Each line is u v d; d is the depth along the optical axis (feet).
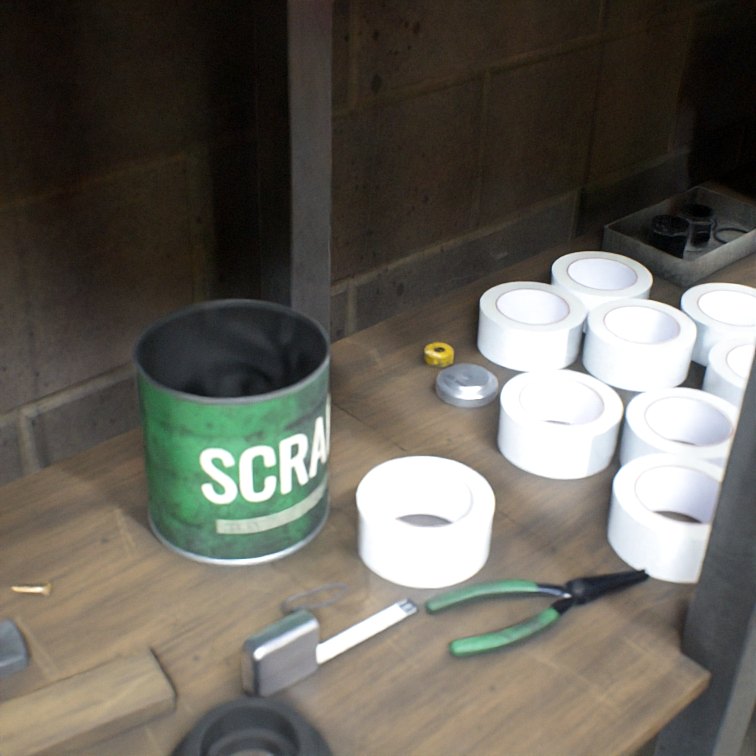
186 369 3.319
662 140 5.333
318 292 3.729
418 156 4.231
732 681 2.816
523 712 2.735
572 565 3.177
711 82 5.415
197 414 2.873
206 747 2.538
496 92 4.378
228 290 3.861
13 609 2.967
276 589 3.060
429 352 4.018
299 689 2.773
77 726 2.580
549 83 4.577
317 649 2.773
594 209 5.189
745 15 5.369
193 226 3.658
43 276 3.341
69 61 3.110
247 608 2.997
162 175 3.480
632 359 3.870
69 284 3.415
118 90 3.252
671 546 3.076
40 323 3.402
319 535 3.249
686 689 2.812
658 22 4.930
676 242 4.668
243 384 3.417
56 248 3.332
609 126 4.991
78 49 3.113
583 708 2.751
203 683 2.779
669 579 3.134
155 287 3.642
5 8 2.926
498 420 3.757
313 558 3.168
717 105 5.543
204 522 3.062
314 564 3.147
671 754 3.077
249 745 2.607
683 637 2.891
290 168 3.423
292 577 3.101
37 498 3.347
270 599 3.028
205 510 3.038
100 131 3.268
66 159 3.232
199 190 3.603
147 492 3.387
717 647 2.813
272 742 2.588
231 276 3.844
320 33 3.280
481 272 4.801
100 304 3.523
